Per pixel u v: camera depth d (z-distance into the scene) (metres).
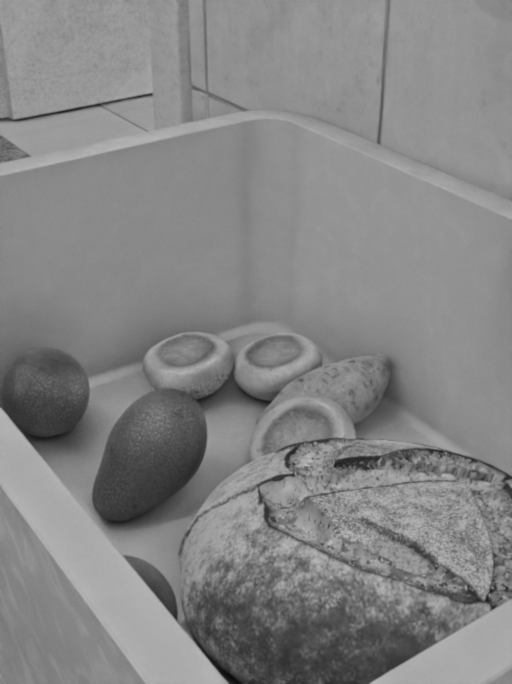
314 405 0.699
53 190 0.740
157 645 0.336
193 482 0.711
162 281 0.827
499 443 0.703
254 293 0.888
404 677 0.324
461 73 0.681
